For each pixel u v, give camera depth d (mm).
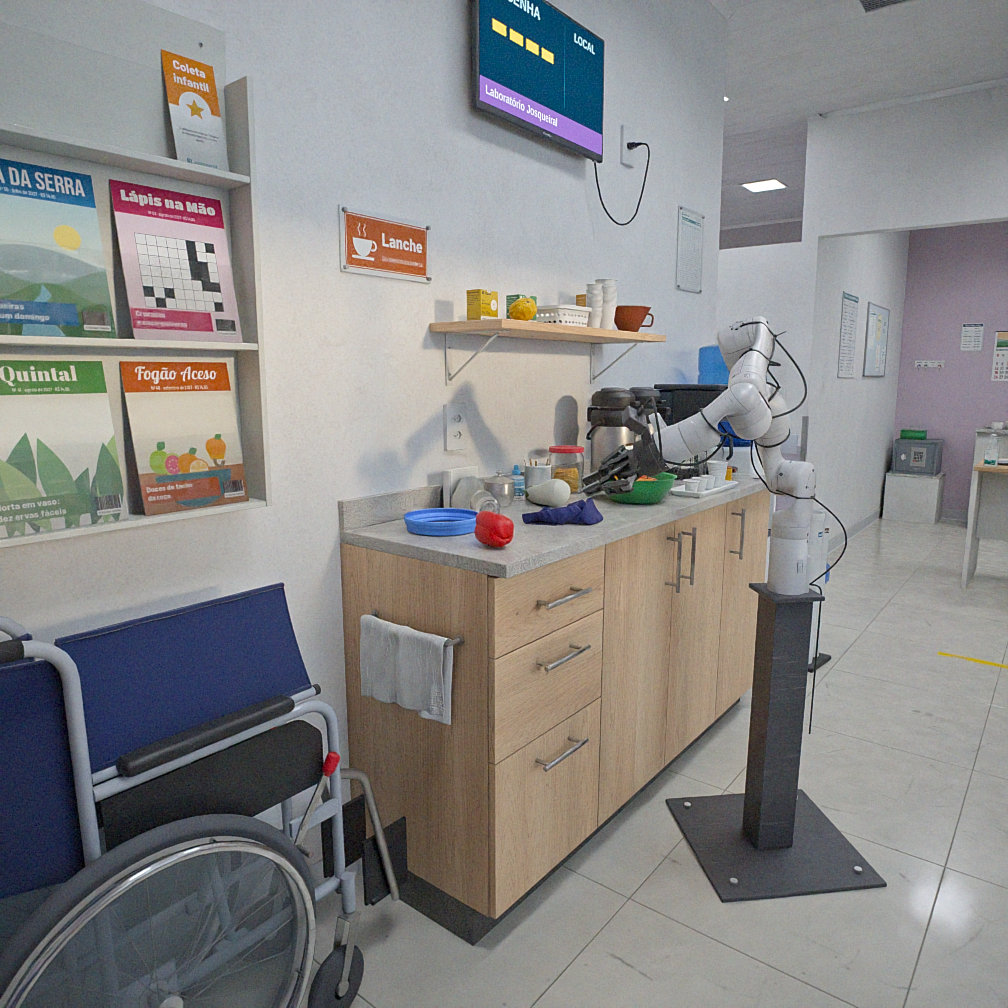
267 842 1211
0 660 905
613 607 1801
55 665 966
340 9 1539
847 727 2609
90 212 1175
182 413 1331
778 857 1877
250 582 1521
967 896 1736
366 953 1576
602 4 2303
